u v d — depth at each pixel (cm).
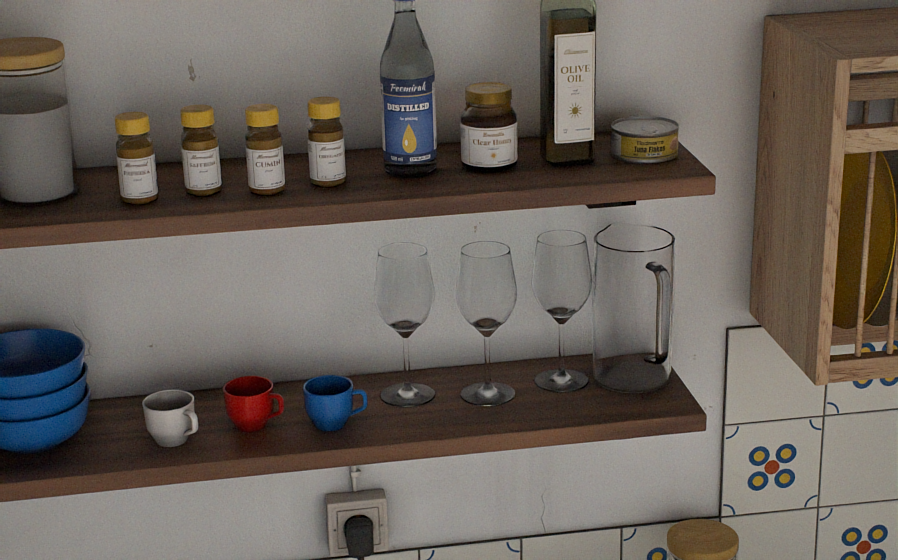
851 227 219.2
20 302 213.1
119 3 201.4
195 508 228.0
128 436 208.7
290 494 229.7
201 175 194.3
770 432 238.1
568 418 210.4
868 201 201.5
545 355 228.5
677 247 225.9
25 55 186.9
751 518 242.9
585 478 236.8
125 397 219.5
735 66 217.8
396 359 224.9
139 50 203.9
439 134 214.3
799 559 246.9
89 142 207.0
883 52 195.3
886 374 209.9
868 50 196.5
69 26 201.5
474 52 211.1
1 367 209.0
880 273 210.2
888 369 209.6
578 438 208.8
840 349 235.0
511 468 234.1
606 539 240.1
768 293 222.6
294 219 191.8
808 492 242.9
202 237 214.0
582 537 239.3
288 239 216.0
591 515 239.2
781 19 213.3
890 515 246.7
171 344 218.6
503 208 195.7
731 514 242.1
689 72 217.0
